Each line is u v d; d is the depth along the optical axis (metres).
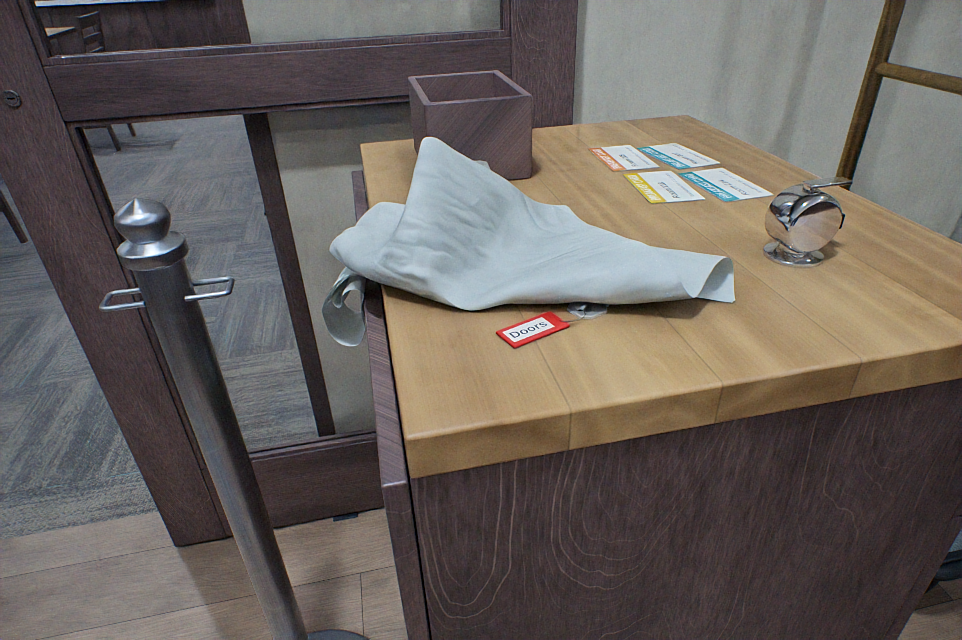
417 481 0.335
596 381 0.350
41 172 0.956
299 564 1.386
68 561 1.411
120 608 1.306
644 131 0.790
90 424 1.819
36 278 2.653
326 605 1.298
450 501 0.349
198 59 0.924
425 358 0.374
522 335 0.388
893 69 1.059
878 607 0.538
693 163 0.671
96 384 1.987
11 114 0.908
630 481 0.374
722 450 0.378
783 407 0.367
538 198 0.598
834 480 0.421
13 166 0.944
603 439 0.347
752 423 0.371
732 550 0.439
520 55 1.022
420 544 0.362
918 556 0.505
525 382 0.351
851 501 0.440
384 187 0.638
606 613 0.446
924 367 0.376
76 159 0.958
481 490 0.350
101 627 1.270
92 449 1.727
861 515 0.453
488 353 0.376
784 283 0.440
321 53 0.956
